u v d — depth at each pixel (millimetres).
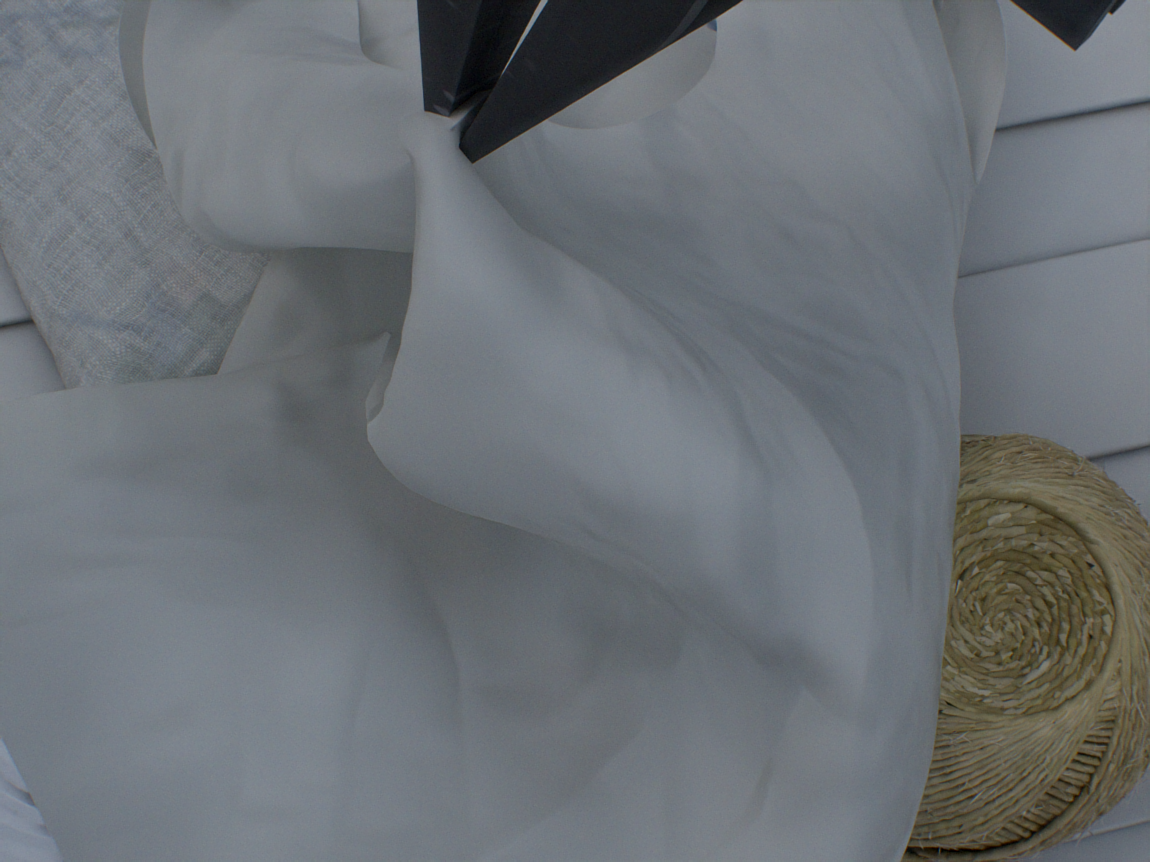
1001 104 612
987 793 495
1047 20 353
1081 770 498
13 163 581
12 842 449
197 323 567
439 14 400
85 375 566
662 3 371
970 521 503
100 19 597
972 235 605
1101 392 591
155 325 567
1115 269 601
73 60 591
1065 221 607
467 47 401
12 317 585
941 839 510
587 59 387
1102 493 510
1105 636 496
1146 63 617
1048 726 488
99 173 581
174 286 571
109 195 579
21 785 453
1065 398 590
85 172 581
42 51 592
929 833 508
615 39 381
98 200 578
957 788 496
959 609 507
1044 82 614
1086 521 499
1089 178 611
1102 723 495
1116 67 617
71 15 597
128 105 588
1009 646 506
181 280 572
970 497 501
